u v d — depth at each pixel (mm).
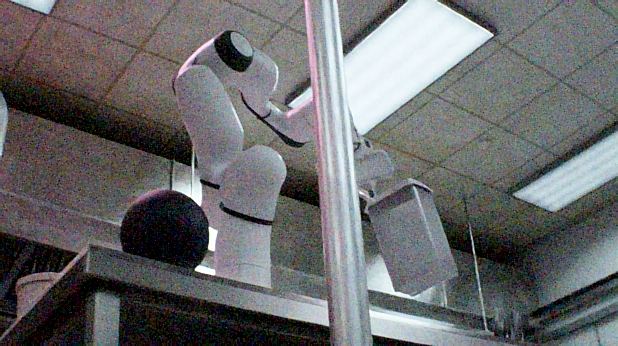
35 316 1132
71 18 3956
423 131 5064
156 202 1157
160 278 1033
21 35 4036
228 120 1548
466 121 4985
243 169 1446
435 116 4920
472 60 4437
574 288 6241
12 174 4004
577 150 5306
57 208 4091
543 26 4185
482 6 4035
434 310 5731
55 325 1136
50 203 4074
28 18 3924
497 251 6804
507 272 6421
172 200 1165
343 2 3980
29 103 4574
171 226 1138
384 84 4521
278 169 1457
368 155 1993
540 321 6371
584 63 4486
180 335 1281
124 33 4093
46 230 3542
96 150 4439
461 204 5978
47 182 4124
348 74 4425
